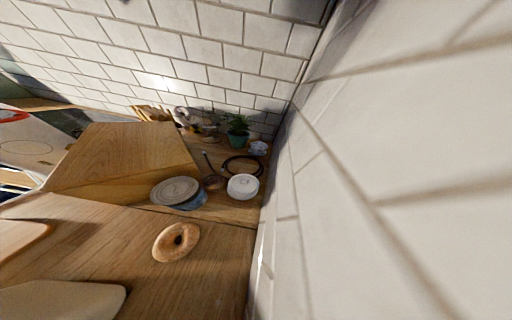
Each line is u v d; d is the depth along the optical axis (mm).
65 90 574
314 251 72
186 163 245
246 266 208
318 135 125
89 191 183
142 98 544
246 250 228
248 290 175
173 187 218
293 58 340
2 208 217
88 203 249
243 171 424
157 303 160
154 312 154
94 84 519
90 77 493
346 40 133
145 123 348
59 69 484
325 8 260
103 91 546
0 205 220
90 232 210
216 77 416
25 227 194
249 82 413
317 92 172
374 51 80
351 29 129
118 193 218
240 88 437
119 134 277
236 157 477
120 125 313
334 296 52
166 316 153
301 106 244
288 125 324
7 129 173
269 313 98
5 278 156
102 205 250
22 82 573
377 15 90
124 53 396
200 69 402
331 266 58
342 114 92
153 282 175
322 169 93
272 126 566
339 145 83
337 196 69
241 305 171
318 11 263
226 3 274
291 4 261
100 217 232
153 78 454
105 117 583
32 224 199
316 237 75
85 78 501
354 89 88
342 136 83
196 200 240
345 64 115
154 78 454
